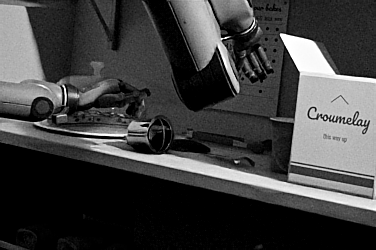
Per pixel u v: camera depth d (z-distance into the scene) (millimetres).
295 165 1180
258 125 1637
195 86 929
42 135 1474
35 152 1696
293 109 1584
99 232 1777
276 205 1130
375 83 1100
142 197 1293
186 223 1238
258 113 1629
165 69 1785
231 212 1184
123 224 1865
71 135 1522
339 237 1075
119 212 1872
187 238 1238
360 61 1490
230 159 1402
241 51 1354
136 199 1324
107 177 1892
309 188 1157
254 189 1150
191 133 1657
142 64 1827
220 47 933
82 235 1565
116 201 1876
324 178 1153
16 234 1577
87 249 1526
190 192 1231
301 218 1110
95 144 1419
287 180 1189
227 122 1685
